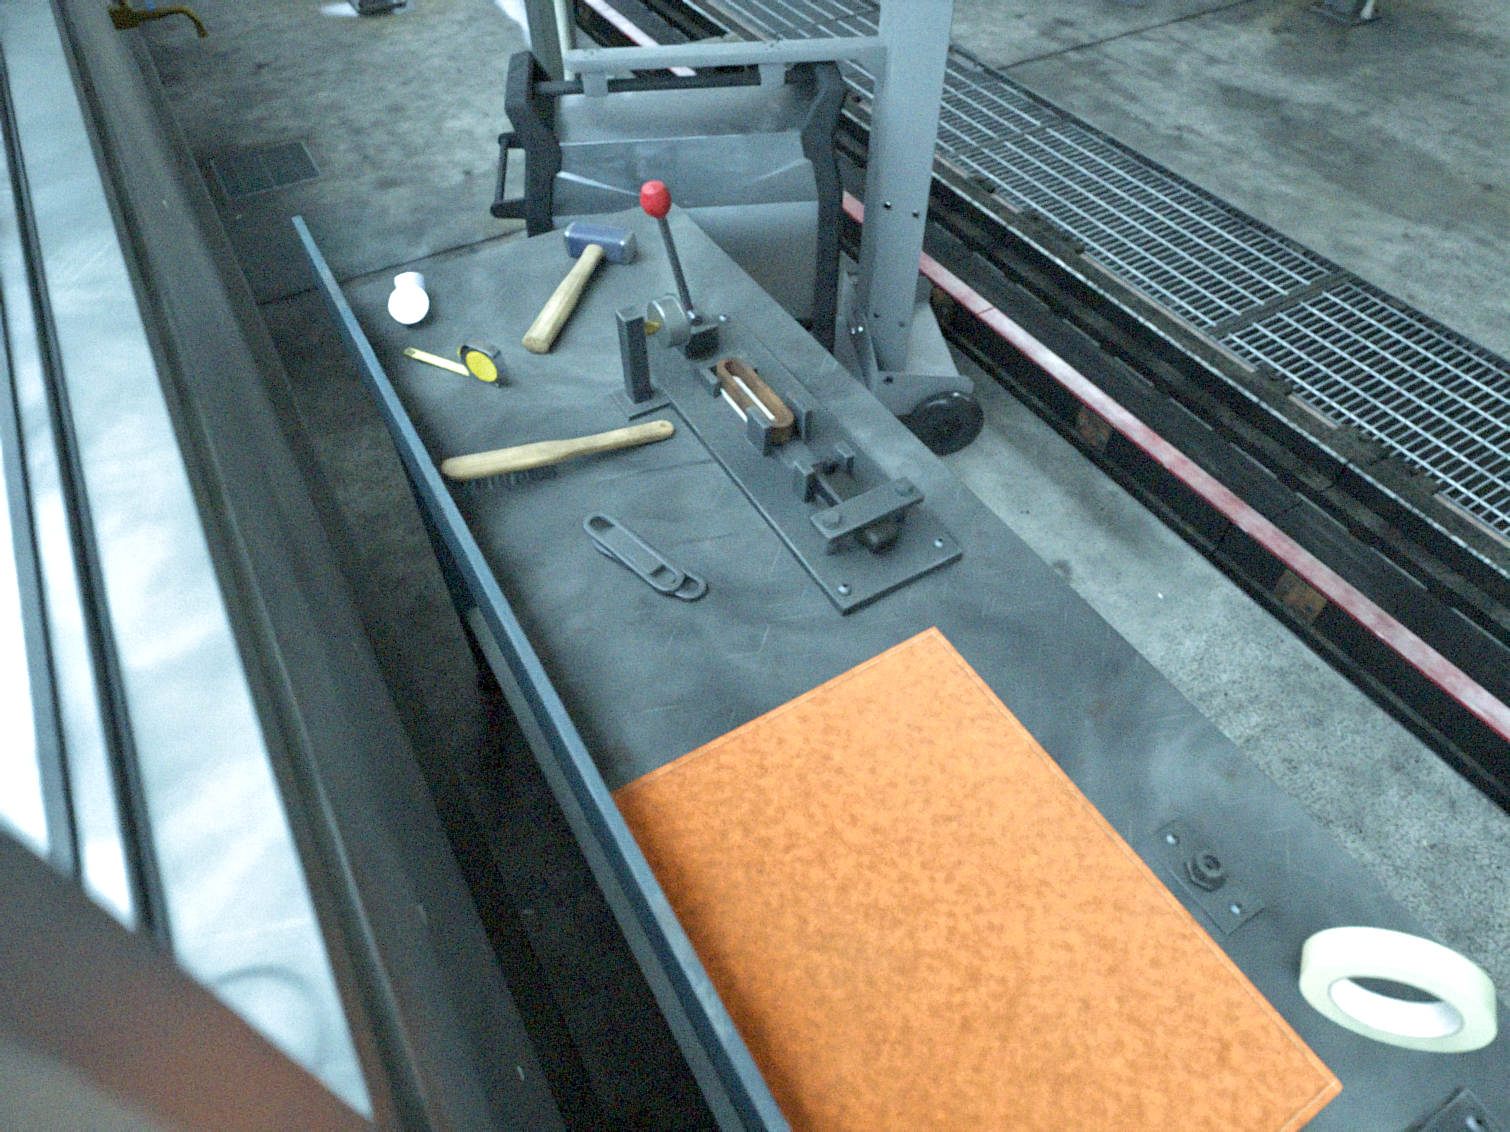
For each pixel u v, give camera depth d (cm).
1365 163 351.3
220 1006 24.4
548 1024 144.4
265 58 401.6
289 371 266.0
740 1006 73.6
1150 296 294.4
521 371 124.6
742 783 85.9
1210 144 359.8
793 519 105.9
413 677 185.1
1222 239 316.7
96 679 45.3
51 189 77.5
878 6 447.9
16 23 99.5
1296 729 194.5
